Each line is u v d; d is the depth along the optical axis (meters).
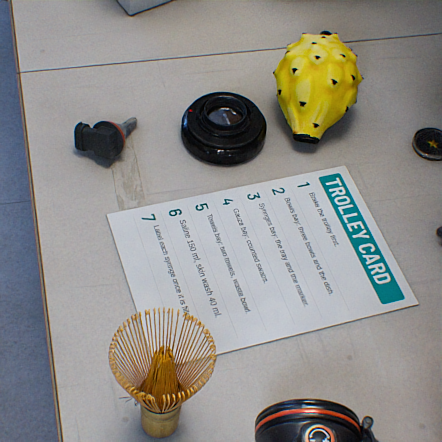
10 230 1.867
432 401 0.673
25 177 1.955
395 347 0.699
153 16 0.917
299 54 0.795
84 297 0.708
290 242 0.752
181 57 0.884
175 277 0.723
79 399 0.655
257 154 0.812
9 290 1.778
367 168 0.810
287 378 0.677
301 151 0.817
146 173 0.790
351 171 0.806
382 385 0.678
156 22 0.912
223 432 0.647
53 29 0.895
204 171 0.795
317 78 0.784
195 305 0.709
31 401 1.638
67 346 0.681
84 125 0.783
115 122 0.824
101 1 0.926
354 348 0.696
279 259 0.741
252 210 0.770
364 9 0.945
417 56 0.906
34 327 1.731
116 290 0.714
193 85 0.860
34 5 0.916
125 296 0.711
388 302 0.722
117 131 0.779
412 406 0.669
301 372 0.680
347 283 0.731
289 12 0.934
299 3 0.944
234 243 0.748
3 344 1.705
